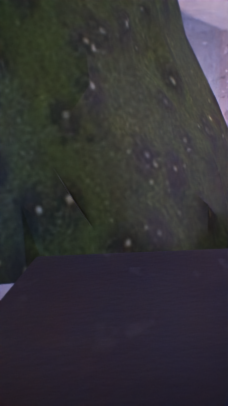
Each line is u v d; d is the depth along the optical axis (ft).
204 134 0.431
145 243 0.390
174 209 0.404
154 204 0.399
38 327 0.170
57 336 0.164
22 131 0.382
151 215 0.394
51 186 0.381
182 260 0.213
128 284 0.196
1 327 0.172
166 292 0.188
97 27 0.398
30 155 0.382
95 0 0.404
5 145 0.381
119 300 0.184
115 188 0.390
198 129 0.429
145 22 0.424
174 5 0.454
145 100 0.408
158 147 0.404
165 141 0.409
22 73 0.384
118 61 0.403
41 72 0.386
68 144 0.385
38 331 0.168
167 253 0.221
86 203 0.386
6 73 0.383
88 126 0.389
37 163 0.383
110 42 0.400
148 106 0.408
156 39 0.427
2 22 0.385
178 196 0.407
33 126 0.383
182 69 0.439
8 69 0.383
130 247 0.386
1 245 0.386
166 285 0.193
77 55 0.391
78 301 0.185
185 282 0.194
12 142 0.382
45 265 0.217
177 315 0.172
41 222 0.379
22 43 0.386
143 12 0.424
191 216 0.409
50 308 0.182
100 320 0.172
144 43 0.420
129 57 0.408
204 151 0.425
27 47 0.386
